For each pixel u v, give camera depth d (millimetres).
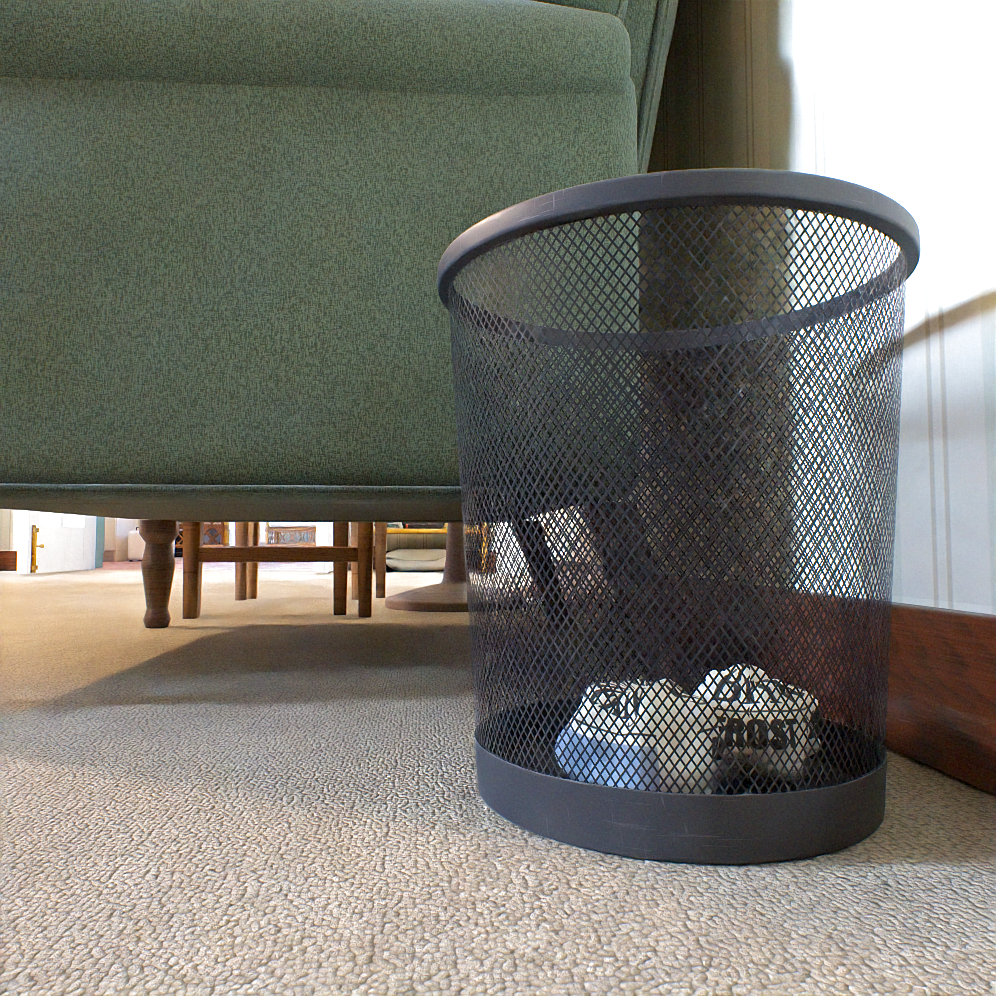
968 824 375
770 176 320
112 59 620
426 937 268
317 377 629
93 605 1684
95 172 620
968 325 455
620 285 662
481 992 235
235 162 633
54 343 613
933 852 341
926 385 493
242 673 808
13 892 302
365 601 1418
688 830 327
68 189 618
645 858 332
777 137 705
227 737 543
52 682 756
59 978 243
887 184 536
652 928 274
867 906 291
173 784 437
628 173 671
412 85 648
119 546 5560
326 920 280
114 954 257
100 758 490
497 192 651
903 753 490
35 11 605
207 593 2081
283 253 632
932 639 462
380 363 635
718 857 326
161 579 1239
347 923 278
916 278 504
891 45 532
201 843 351
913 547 506
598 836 339
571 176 659
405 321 639
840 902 294
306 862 331
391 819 382
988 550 438
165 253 624
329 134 641
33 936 268
